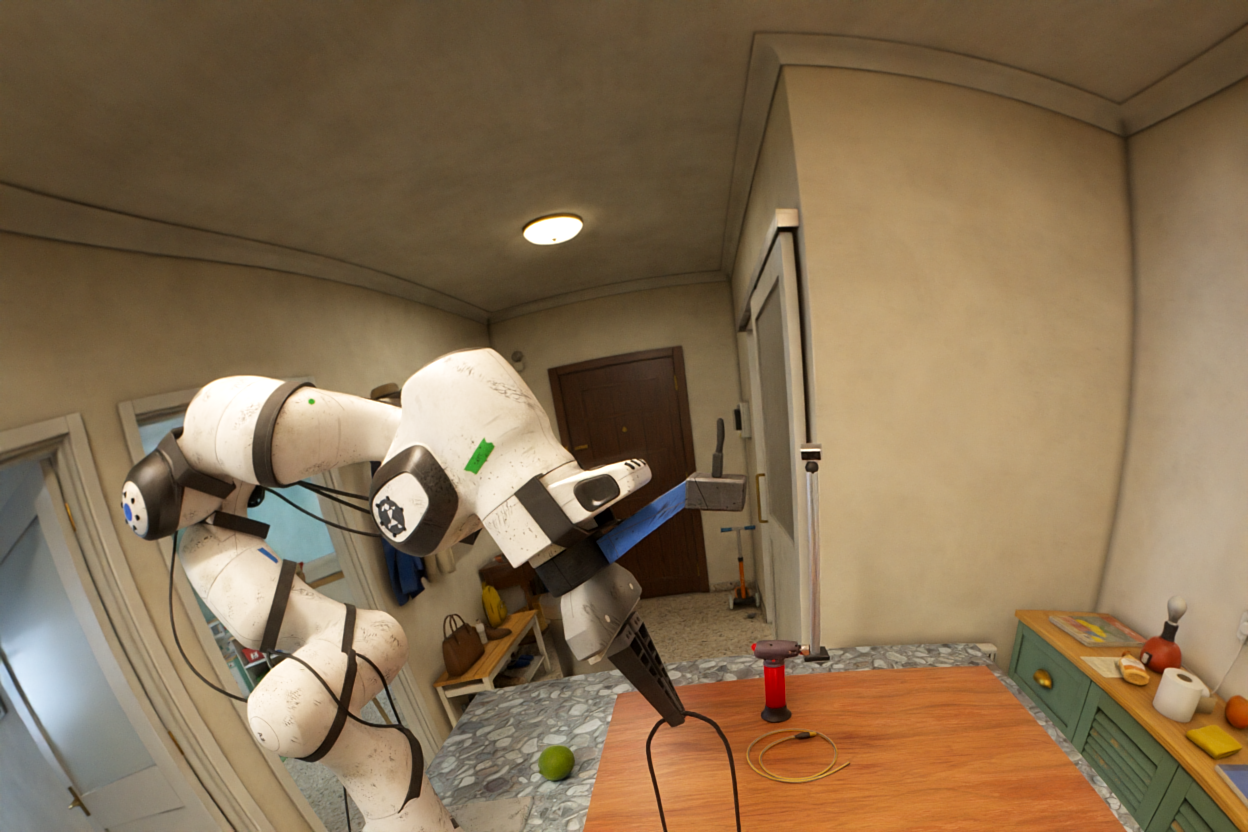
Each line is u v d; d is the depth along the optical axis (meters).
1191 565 1.085
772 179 0.908
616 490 0.317
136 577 0.766
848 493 1.381
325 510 1.622
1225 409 0.731
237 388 0.253
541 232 1.395
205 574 0.390
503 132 0.610
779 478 1.868
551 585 0.375
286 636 0.494
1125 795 1.143
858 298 0.973
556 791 0.888
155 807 1.145
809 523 0.971
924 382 1.135
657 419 3.372
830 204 0.769
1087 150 0.460
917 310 0.984
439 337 2.107
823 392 1.173
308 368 1.212
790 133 0.607
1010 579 1.554
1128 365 0.984
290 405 0.282
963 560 1.518
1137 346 0.917
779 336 1.305
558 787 0.896
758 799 0.816
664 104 0.620
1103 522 1.380
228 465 0.290
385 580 2.019
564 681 1.222
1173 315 0.714
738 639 3.514
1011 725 0.917
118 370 0.440
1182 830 0.946
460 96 0.386
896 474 1.335
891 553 1.511
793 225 0.847
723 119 0.730
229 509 0.385
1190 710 0.967
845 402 1.191
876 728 0.937
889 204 0.752
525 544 0.336
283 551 3.624
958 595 1.604
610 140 0.796
